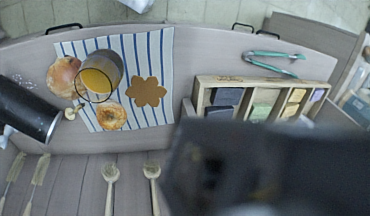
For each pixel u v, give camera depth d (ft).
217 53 1.093
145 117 1.309
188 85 1.215
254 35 1.061
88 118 1.148
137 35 0.864
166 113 1.339
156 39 0.914
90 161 1.365
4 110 0.555
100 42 0.816
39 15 2.105
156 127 1.425
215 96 1.196
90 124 1.193
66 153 1.345
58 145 1.243
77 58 0.800
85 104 1.059
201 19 3.407
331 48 1.956
